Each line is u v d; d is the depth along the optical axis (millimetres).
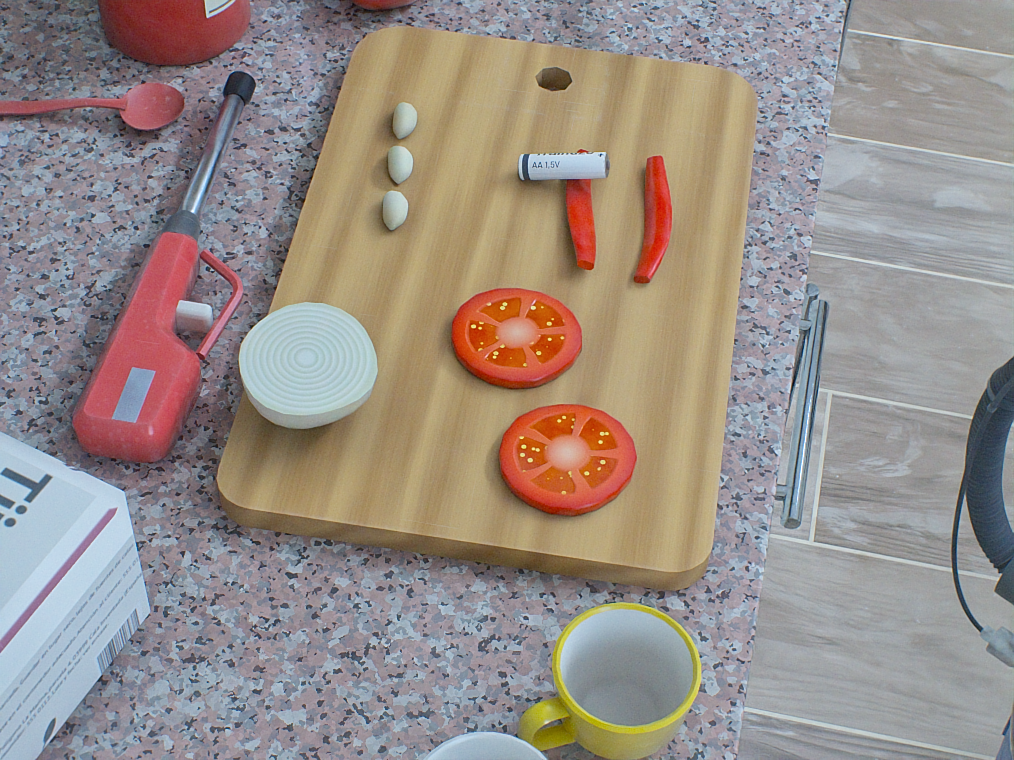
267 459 878
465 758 754
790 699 1843
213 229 996
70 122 1045
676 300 952
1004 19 2540
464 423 896
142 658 824
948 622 1908
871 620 1906
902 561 1956
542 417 891
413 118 1018
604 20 1119
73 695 782
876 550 1963
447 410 901
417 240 973
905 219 2284
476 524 858
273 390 862
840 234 2263
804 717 1831
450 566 861
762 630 1894
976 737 1823
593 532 857
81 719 804
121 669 820
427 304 945
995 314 2187
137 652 826
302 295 946
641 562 847
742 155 1024
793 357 951
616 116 1041
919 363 2134
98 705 808
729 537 877
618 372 920
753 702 1840
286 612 842
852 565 1950
